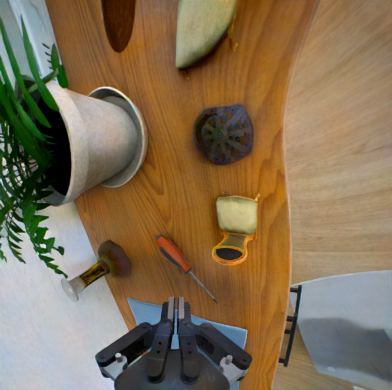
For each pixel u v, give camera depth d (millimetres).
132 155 277
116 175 331
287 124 466
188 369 126
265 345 301
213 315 355
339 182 458
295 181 519
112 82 238
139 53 199
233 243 216
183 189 271
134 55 203
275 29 140
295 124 457
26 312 420
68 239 488
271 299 258
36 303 438
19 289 406
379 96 396
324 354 704
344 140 428
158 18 177
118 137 229
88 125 185
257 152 180
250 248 248
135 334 172
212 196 248
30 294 426
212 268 307
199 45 145
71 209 485
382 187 433
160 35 180
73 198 245
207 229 279
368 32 387
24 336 415
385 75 389
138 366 142
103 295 576
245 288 282
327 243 535
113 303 604
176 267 358
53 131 216
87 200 430
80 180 215
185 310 202
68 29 245
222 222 227
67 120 164
